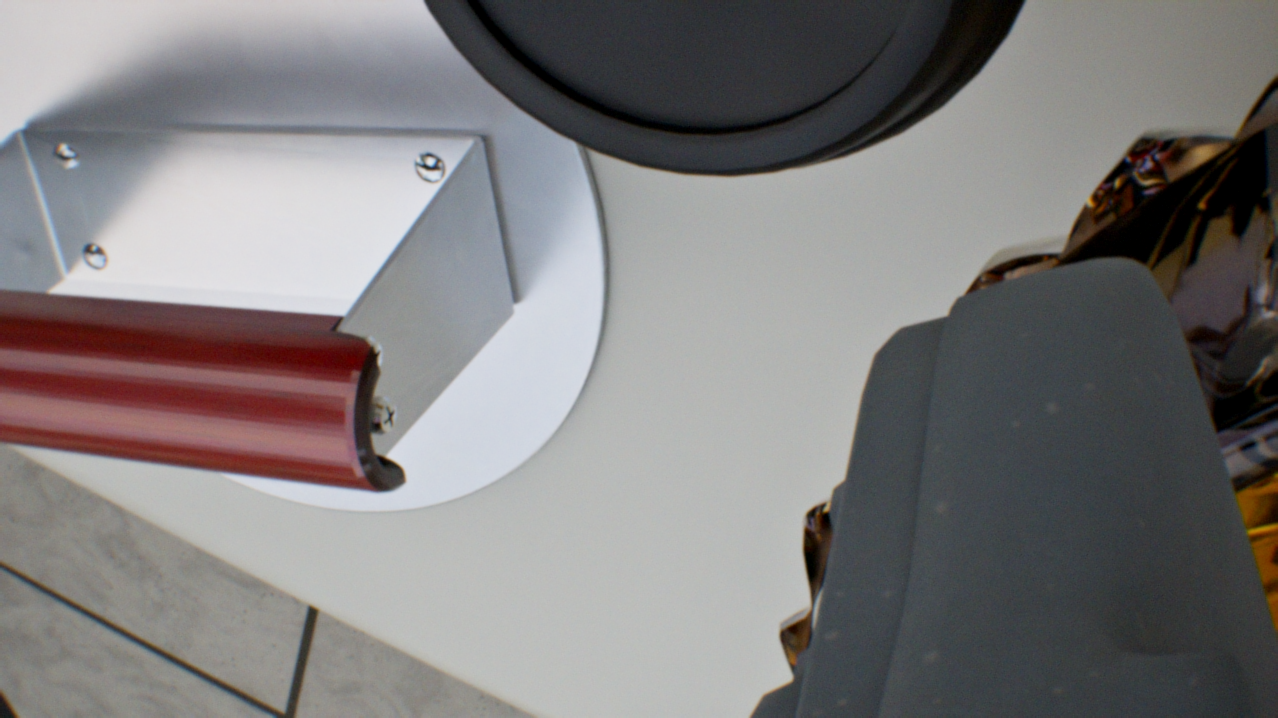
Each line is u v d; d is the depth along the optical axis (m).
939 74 0.171
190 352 0.280
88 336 0.288
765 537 0.348
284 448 0.274
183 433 0.280
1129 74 0.274
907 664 0.054
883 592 0.059
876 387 0.068
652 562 0.362
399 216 0.332
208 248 0.352
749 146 0.179
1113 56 0.273
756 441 0.337
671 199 0.315
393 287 0.291
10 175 0.352
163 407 0.280
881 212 0.302
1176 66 0.270
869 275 0.310
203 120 0.338
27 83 0.348
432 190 0.326
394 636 0.401
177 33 0.329
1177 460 0.064
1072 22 0.273
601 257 0.323
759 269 0.317
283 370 0.273
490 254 0.323
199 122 0.338
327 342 0.274
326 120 0.328
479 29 0.182
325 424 0.270
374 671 1.574
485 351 0.344
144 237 0.357
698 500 0.349
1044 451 0.060
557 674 0.388
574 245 0.324
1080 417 0.061
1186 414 0.068
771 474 0.340
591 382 0.343
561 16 0.180
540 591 0.377
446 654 0.397
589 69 0.183
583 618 0.377
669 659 0.374
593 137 0.185
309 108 0.328
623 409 0.343
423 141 0.321
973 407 0.063
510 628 0.386
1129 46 0.271
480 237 0.318
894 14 0.169
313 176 0.334
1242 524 0.076
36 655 1.753
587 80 0.184
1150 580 0.058
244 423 0.275
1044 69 0.278
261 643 1.611
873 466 0.064
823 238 0.309
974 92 0.285
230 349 0.278
